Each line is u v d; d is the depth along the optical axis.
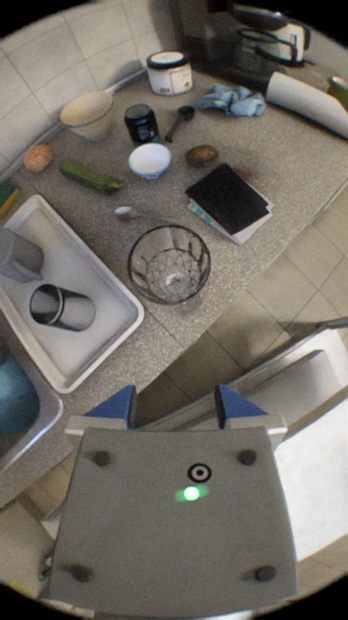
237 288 0.402
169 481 0.074
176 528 0.058
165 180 0.443
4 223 0.485
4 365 0.526
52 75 0.348
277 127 0.432
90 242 0.446
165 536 0.055
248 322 1.266
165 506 0.065
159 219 0.426
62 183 0.475
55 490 1.273
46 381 0.423
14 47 0.201
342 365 1.033
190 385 1.264
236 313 1.280
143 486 0.072
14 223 0.466
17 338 0.443
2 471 0.411
